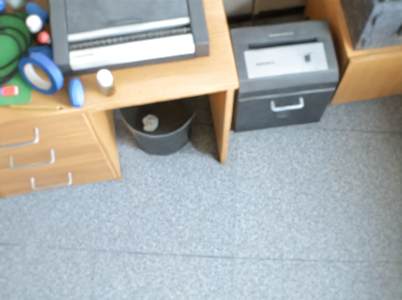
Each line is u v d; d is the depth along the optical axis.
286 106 2.226
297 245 2.385
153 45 1.581
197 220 2.417
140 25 1.600
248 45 2.152
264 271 2.360
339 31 2.162
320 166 2.469
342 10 2.150
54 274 2.365
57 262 2.378
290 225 2.407
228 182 2.456
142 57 1.601
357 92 2.390
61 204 2.440
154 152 2.441
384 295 2.326
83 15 1.605
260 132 2.511
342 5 2.139
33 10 1.667
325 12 2.296
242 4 2.523
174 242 2.395
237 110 2.273
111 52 1.578
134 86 1.645
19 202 2.444
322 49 2.137
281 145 2.495
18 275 2.365
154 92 1.640
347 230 2.398
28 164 1.928
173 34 1.597
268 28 2.161
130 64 1.628
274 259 2.372
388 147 2.487
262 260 2.371
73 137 1.872
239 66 2.123
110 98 1.637
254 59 2.129
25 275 2.365
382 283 2.339
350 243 2.384
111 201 2.441
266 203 2.432
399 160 2.471
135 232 2.407
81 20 1.601
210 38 1.680
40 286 2.353
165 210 2.429
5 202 2.445
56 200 2.445
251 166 2.473
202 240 2.396
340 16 2.150
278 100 2.224
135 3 1.612
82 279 2.359
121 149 2.499
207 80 1.647
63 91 1.644
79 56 1.576
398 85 2.388
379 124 2.514
